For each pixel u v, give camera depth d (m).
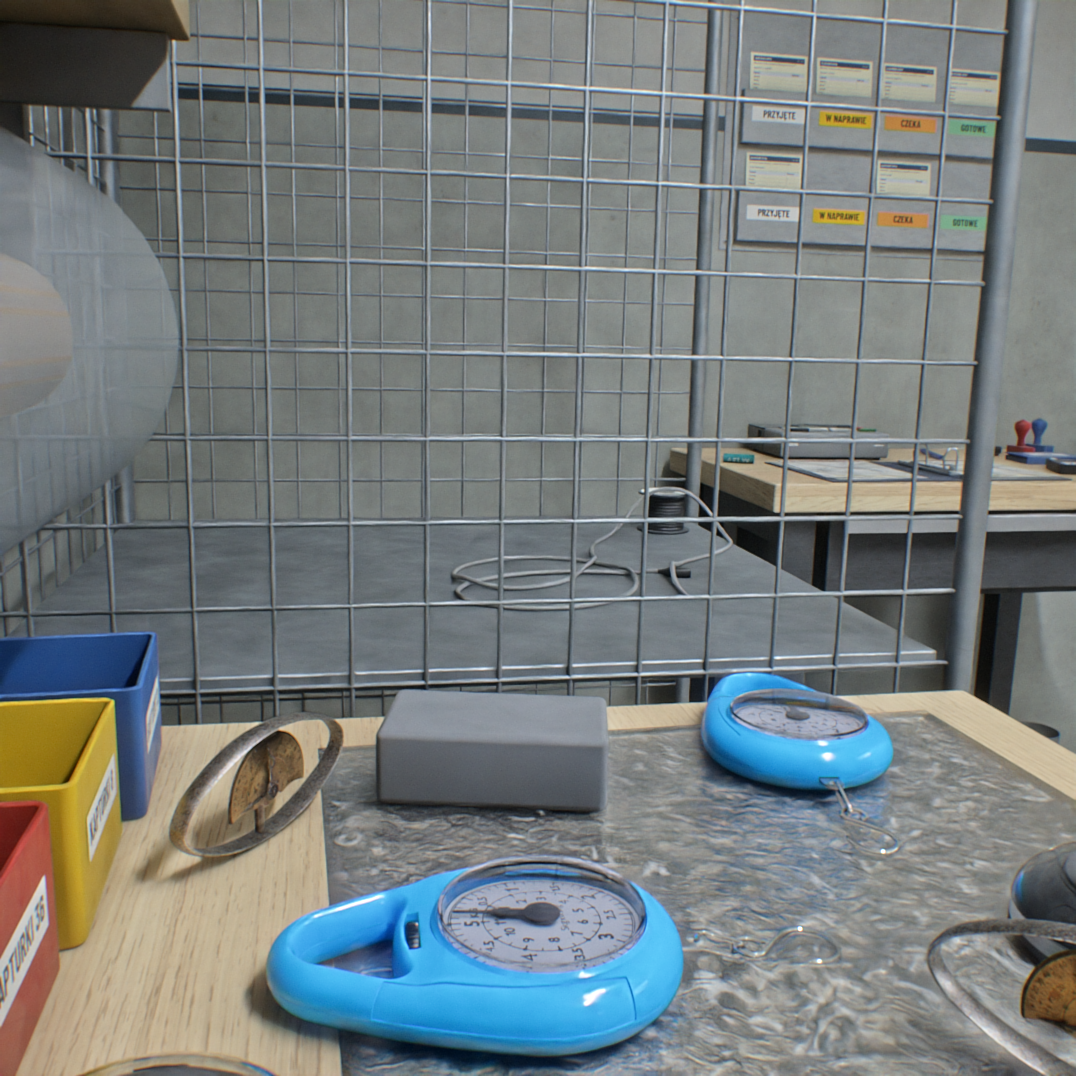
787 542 1.522
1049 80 1.948
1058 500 1.558
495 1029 0.355
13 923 0.347
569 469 1.918
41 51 0.561
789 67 1.850
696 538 1.329
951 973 0.420
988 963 0.427
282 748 0.524
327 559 1.158
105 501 0.719
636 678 0.818
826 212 1.898
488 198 1.801
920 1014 0.394
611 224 1.848
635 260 1.868
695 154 1.853
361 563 1.142
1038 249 2.008
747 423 1.964
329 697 1.461
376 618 0.925
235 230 1.736
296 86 1.712
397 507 1.872
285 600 0.979
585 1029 0.356
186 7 0.573
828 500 1.489
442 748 0.546
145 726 0.539
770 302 1.929
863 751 0.584
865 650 0.861
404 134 1.757
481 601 0.783
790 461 1.712
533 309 1.851
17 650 0.600
